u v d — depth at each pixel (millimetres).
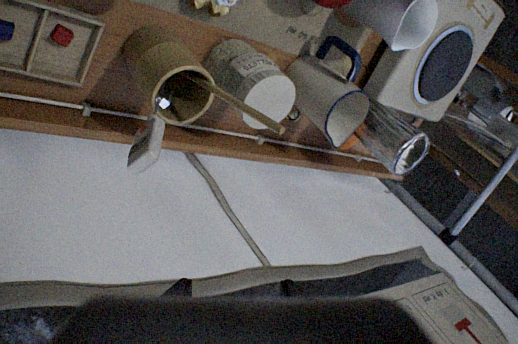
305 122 739
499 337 676
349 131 623
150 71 406
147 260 481
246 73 482
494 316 777
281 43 595
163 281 462
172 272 488
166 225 562
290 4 557
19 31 388
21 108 426
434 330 597
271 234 657
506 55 2679
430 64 691
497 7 715
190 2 473
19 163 484
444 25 662
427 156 2979
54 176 500
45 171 497
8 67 392
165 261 499
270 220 690
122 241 484
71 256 417
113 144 667
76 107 474
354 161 874
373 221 900
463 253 906
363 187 1050
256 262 570
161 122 346
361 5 559
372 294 604
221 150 602
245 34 553
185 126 584
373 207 973
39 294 348
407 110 770
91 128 468
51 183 488
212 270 526
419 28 571
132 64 445
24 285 346
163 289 451
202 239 565
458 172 1808
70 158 553
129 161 320
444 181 3500
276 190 813
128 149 676
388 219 973
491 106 2260
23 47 401
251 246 595
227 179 726
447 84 765
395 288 652
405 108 762
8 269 353
